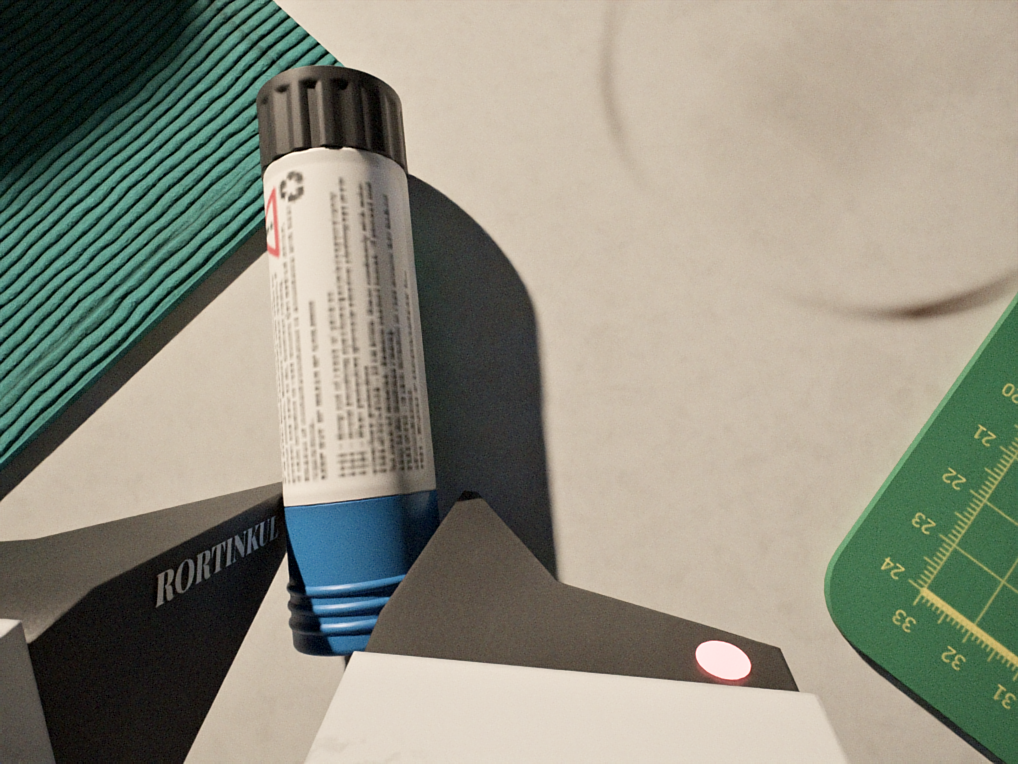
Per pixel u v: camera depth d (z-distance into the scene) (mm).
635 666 56
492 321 128
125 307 128
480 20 138
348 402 100
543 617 63
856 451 121
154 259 130
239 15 138
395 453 101
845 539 118
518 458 123
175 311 130
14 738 56
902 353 124
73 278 130
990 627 113
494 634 60
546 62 136
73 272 130
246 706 118
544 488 122
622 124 133
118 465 126
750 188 130
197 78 136
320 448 99
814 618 117
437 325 128
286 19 137
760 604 118
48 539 78
